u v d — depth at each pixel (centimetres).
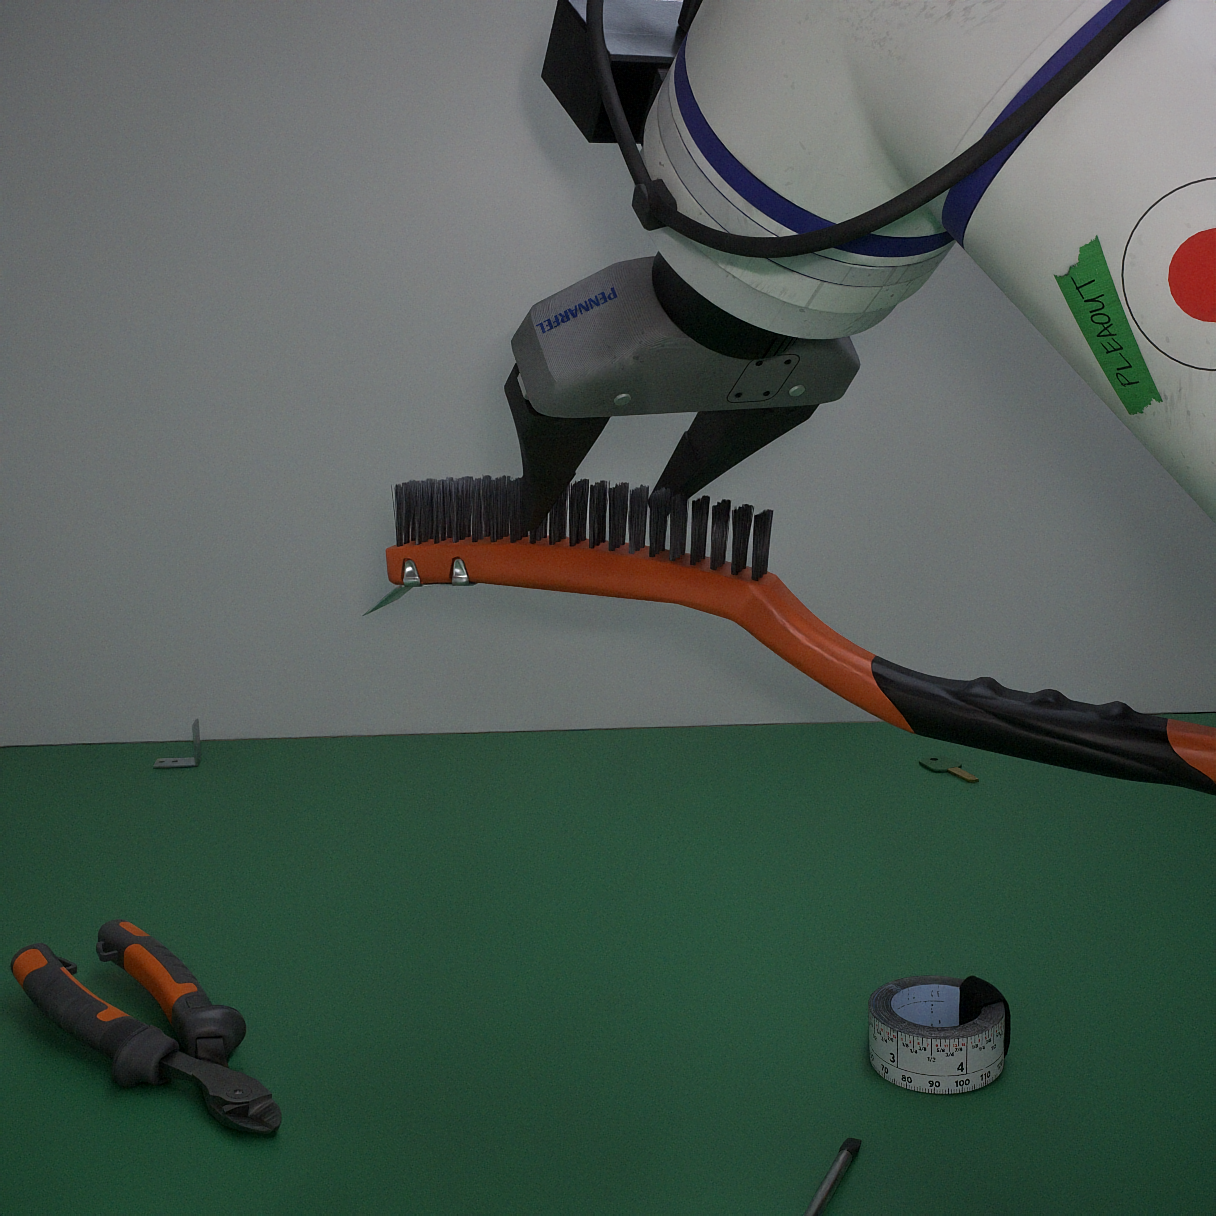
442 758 117.1
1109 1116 71.5
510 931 89.8
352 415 116.5
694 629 121.6
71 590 118.3
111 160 111.6
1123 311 39.6
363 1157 69.1
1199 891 94.0
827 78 43.3
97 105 110.8
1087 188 39.1
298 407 116.2
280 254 113.7
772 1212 65.1
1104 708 61.0
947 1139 69.9
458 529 67.9
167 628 119.3
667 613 121.2
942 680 63.1
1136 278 39.0
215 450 116.5
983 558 121.6
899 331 117.3
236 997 82.8
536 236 114.4
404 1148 69.7
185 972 80.3
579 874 97.1
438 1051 77.4
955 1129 70.6
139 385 115.2
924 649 123.0
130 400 115.4
